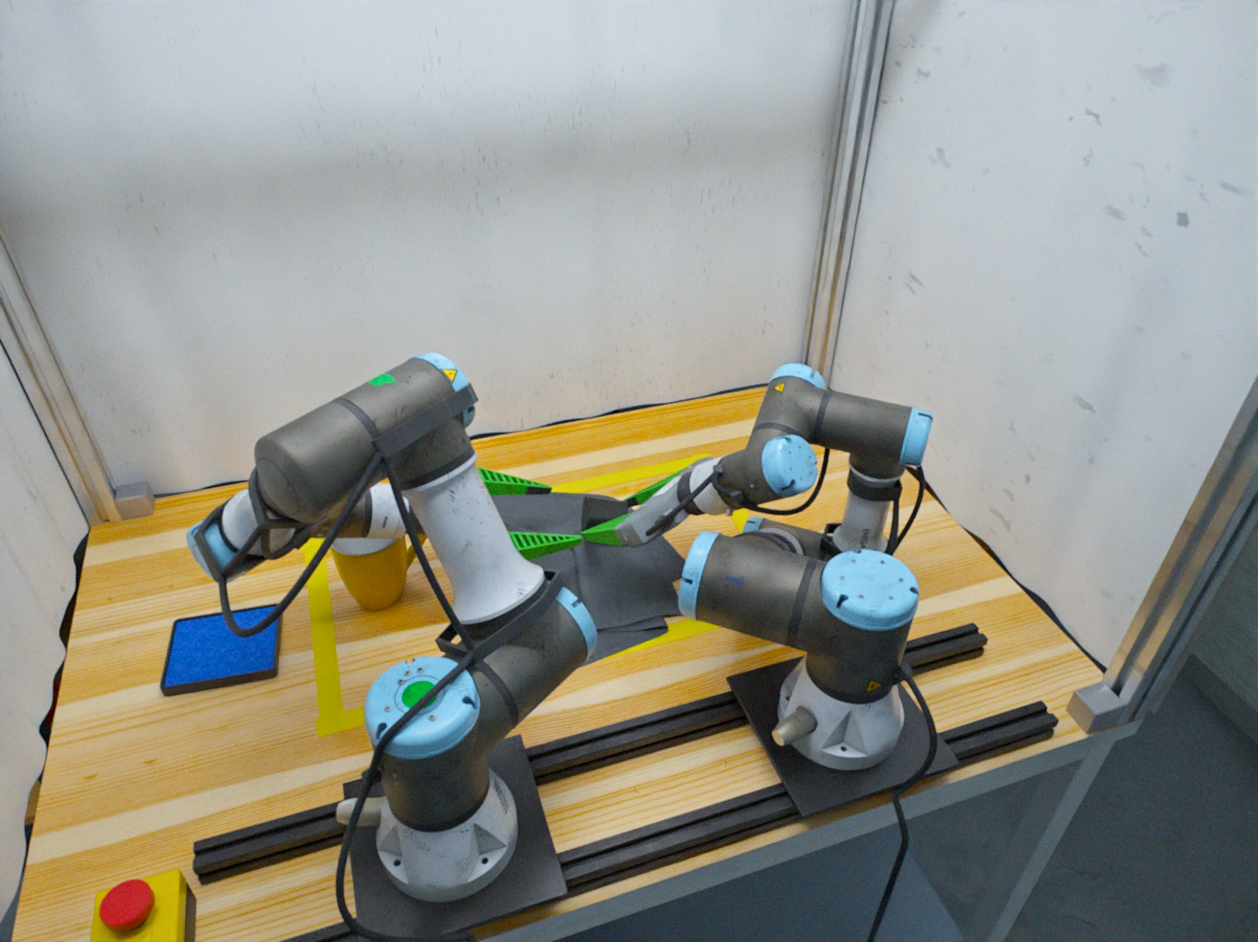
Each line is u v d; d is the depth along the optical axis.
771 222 1.374
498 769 0.903
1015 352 1.093
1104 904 1.735
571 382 1.422
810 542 1.091
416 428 0.711
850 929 1.461
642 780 0.937
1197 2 0.798
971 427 1.206
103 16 0.946
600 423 1.455
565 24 1.105
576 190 1.234
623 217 1.290
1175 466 0.911
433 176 1.167
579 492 1.314
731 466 0.960
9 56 0.943
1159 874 1.784
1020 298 1.069
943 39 1.117
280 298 1.188
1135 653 0.962
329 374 1.277
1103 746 1.042
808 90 1.263
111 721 0.986
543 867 0.822
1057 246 0.999
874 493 0.990
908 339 1.299
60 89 0.977
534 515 1.269
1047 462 1.086
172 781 0.929
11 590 0.963
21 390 1.098
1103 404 0.987
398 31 1.053
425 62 1.084
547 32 1.105
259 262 1.152
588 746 0.933
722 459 0.985
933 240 1.202
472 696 0.722
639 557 1.192
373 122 1.096
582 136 1.194
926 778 0.943
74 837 0.879
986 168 1.088
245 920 0.817
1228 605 2.036
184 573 1.170
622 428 1.445
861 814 0.913
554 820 0.899
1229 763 1.989
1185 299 0.870
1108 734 1.002
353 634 1.091
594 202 1.257
